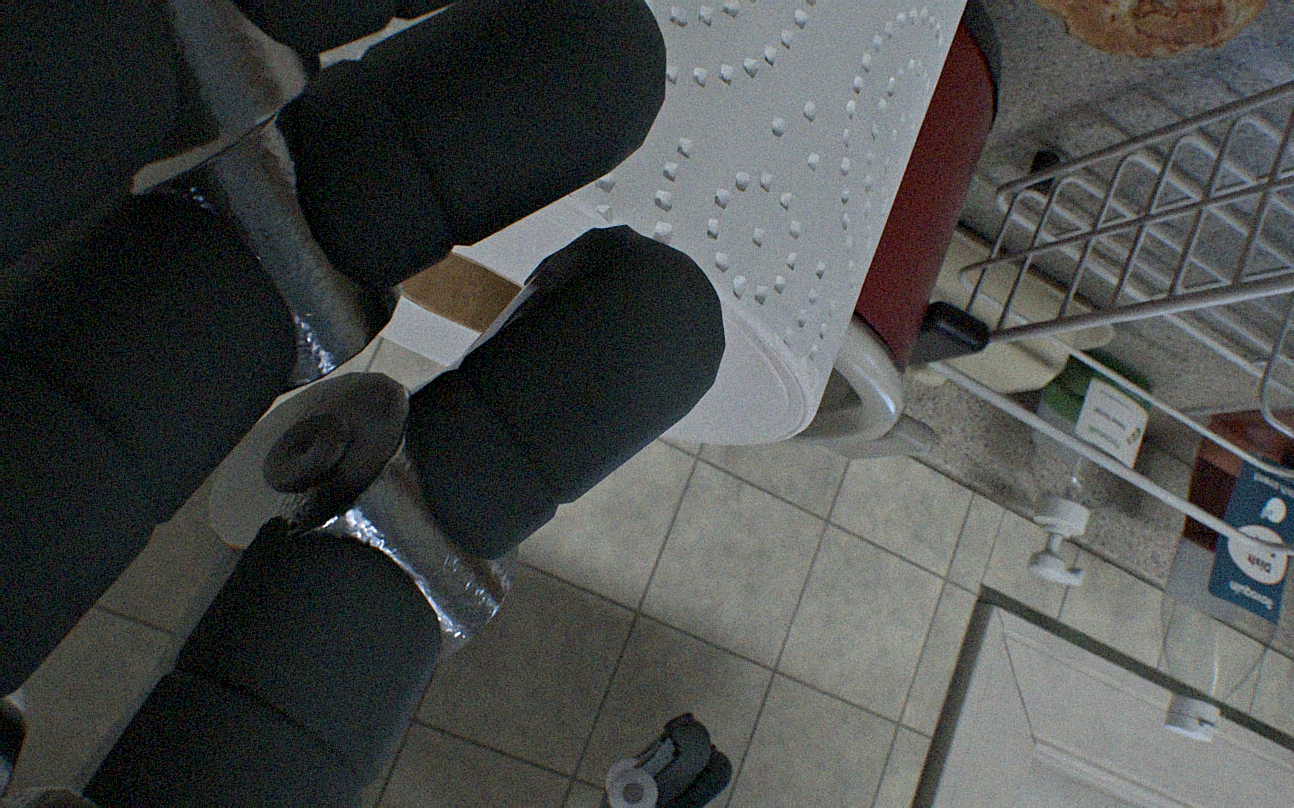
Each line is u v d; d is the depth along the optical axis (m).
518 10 0.075
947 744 0.839
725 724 0.775
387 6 0.061
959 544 0.865
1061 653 0.883
